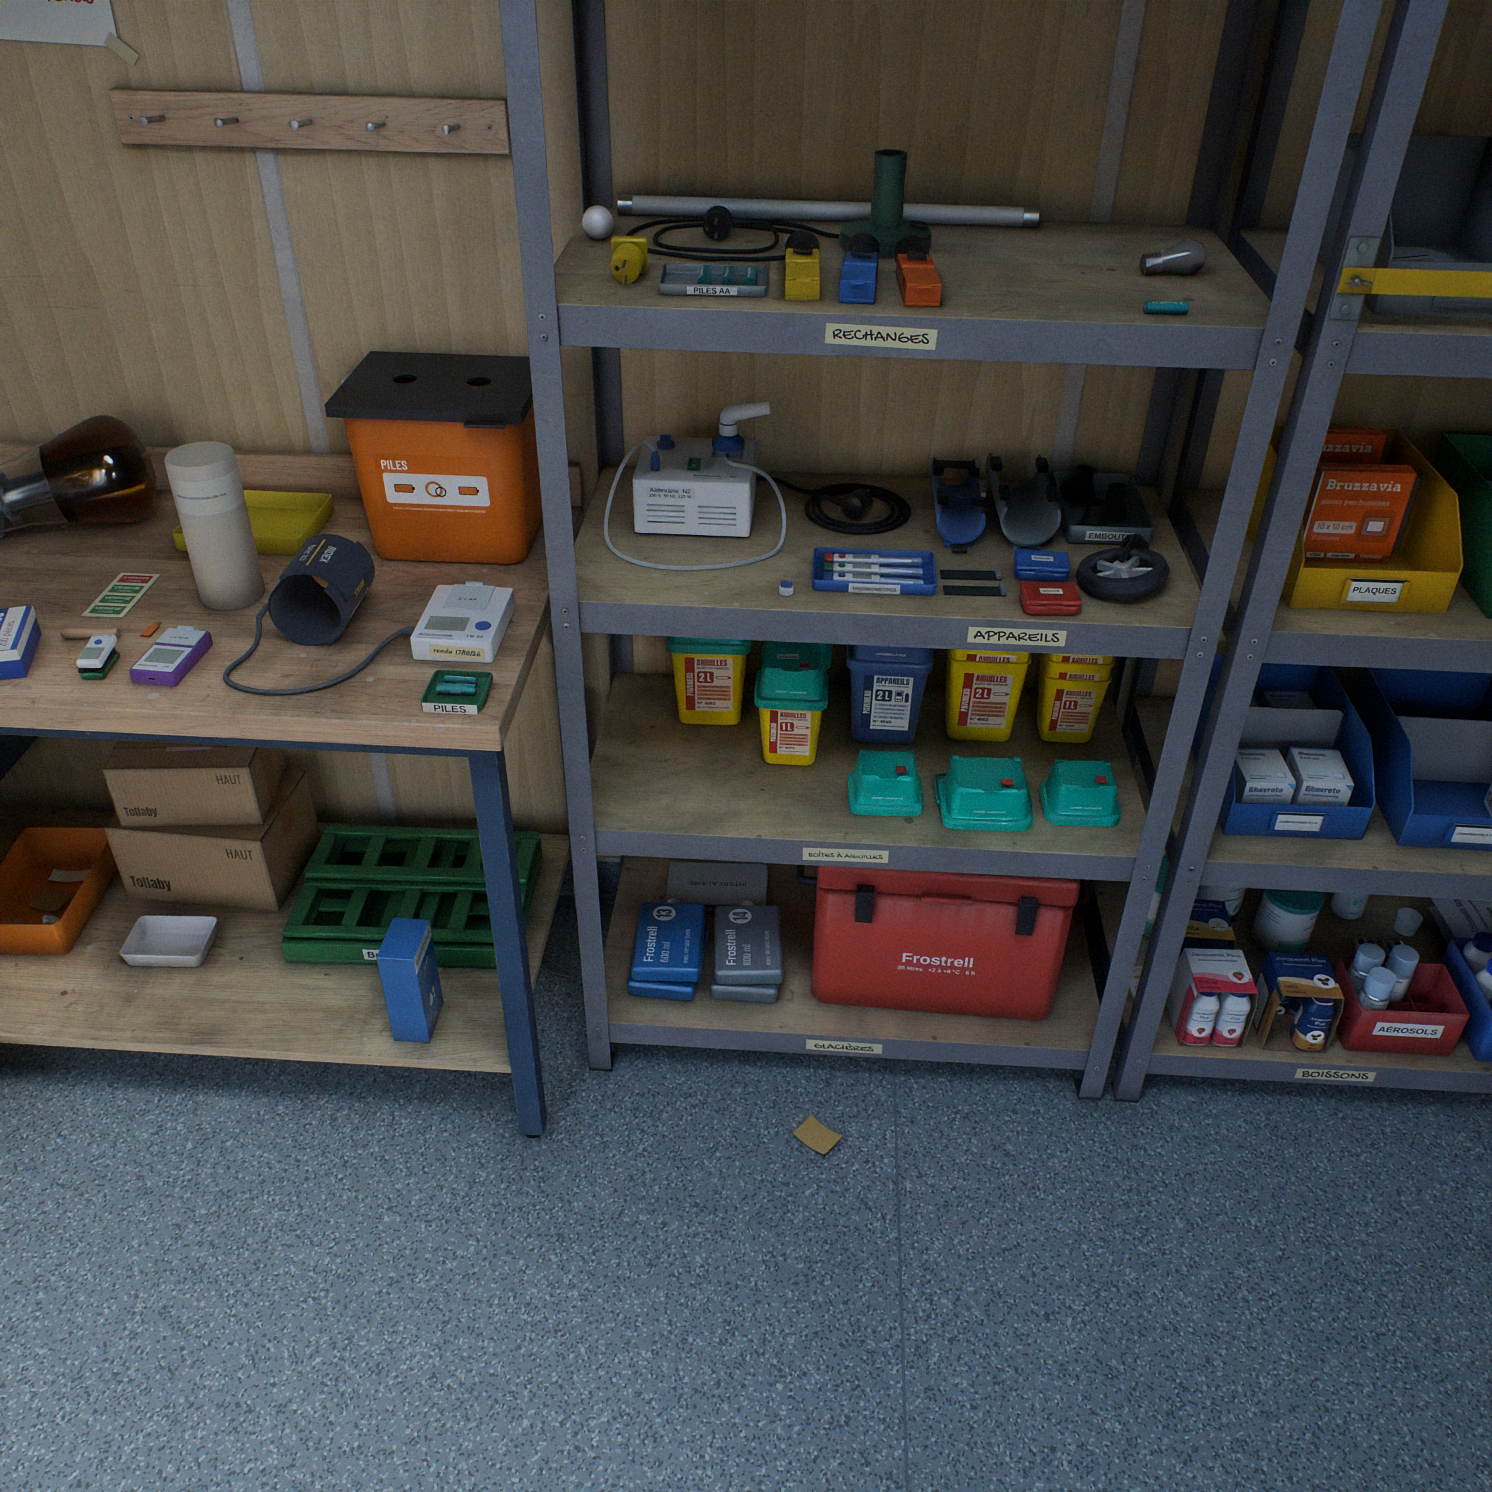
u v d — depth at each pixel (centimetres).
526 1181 215.4
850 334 155.5
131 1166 216.7
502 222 194.2
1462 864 198.5
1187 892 201.7
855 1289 200.7
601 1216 210.3
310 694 172.4
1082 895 224.0
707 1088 231.3
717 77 181.1
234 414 214.5
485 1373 189.4
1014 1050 225.1
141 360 210.1
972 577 185.4
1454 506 177.5
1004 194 187.6
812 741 212.5
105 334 208.0
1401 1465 180.6
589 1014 226.0
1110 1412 186.0
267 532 208.5
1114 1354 192.9
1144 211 187.7
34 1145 219.8
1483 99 176.8
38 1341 192.3
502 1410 185.1
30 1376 188.1
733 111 183.5
